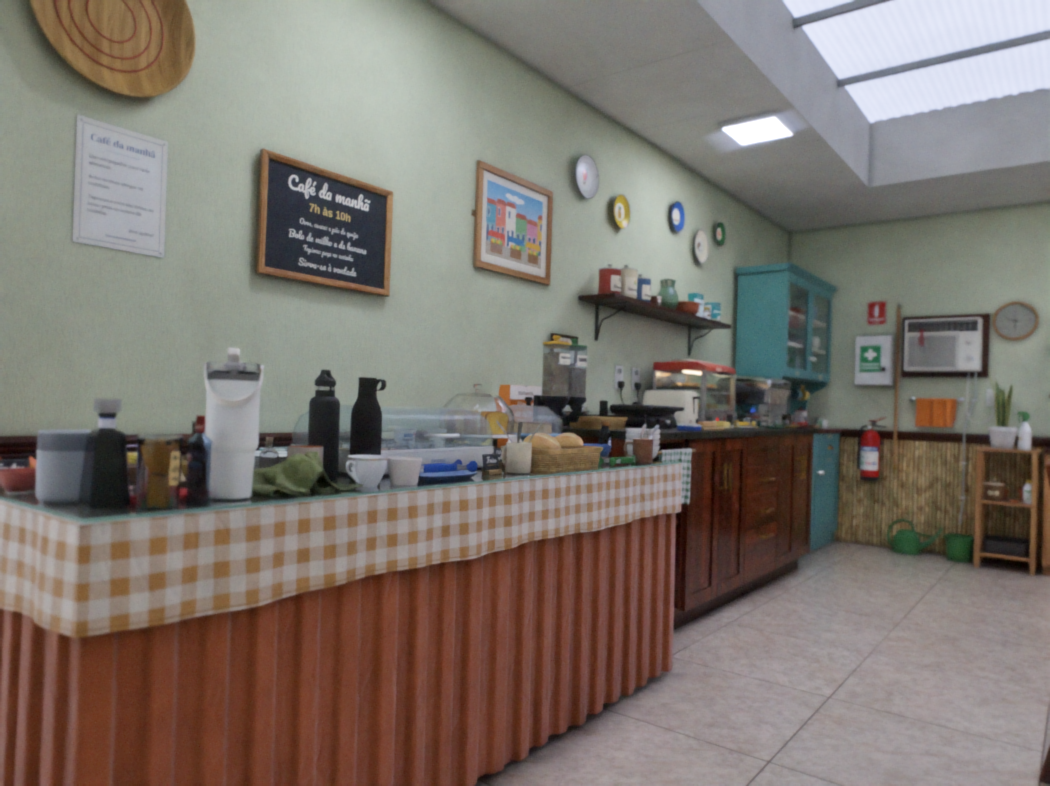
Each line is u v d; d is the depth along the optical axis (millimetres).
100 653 1115
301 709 1405
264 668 1338
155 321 1906
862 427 5422
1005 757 2102
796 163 4269
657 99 3446
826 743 2156
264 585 1313
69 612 1091
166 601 1175
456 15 2754
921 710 2421
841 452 5602
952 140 4387
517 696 1953
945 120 4412
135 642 1169
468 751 1786
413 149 2617
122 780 1157
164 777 1195
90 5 1762
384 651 1566
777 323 4806
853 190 4748
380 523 1540
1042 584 4342
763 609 3603
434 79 2694
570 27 2816
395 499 1571
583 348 2867
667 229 4199
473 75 2862
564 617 2114
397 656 1618
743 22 2954
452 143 2776
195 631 1248
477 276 2904
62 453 1227
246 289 2109
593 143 3559
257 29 2121
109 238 1809
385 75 2507
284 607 1386
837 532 5605
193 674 1247
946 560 4985
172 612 1185
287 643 1393
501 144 3006
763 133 3754
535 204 3184
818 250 5747
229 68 2055
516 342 3110
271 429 2183
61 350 1732
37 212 1687
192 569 1216
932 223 5267
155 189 1896
